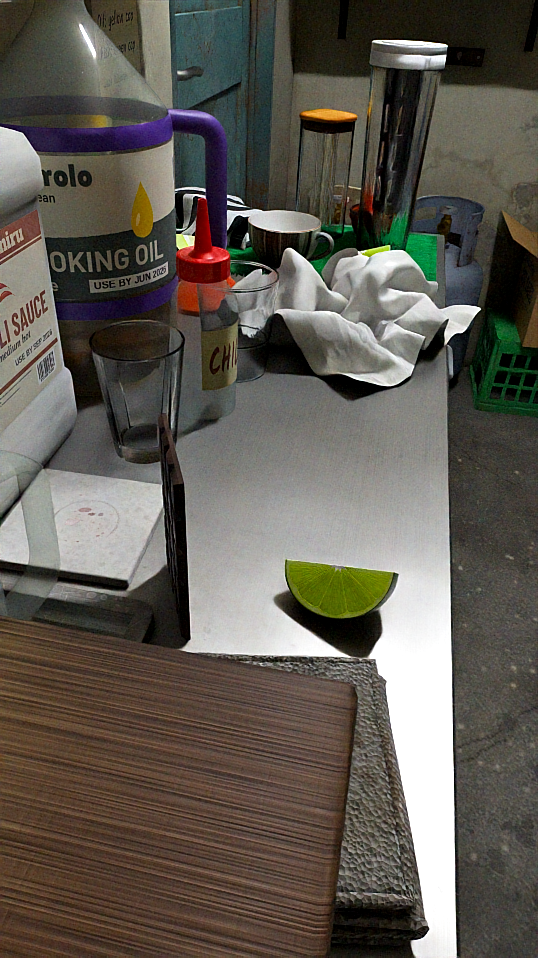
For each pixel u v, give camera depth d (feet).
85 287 1.874
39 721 0.320
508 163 6.972
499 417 7.382
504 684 4.564
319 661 1.207
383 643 1.371
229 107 5.648
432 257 3.264
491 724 4.313
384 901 0.895
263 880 0.268
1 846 0.274
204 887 0.265
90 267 1.844
